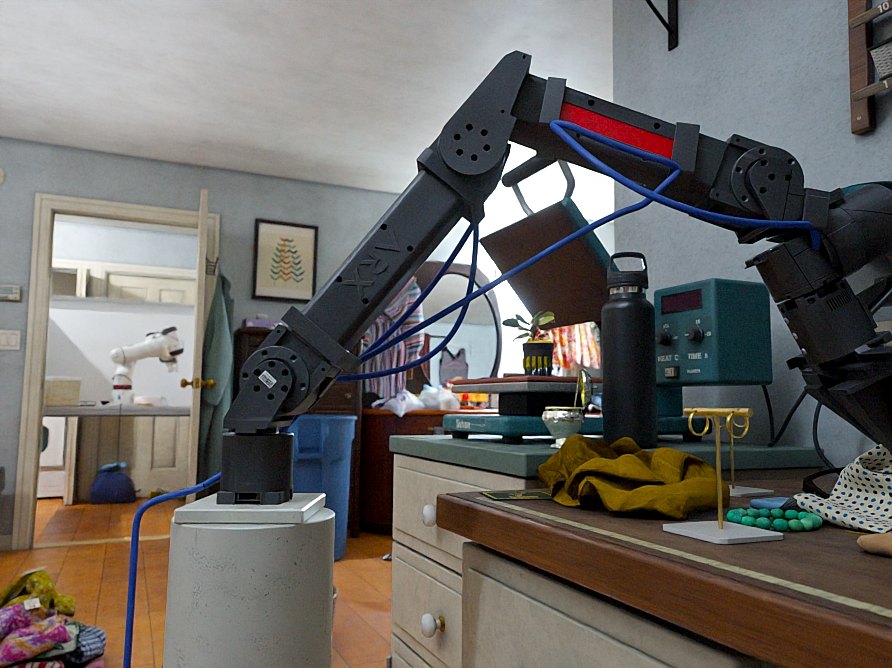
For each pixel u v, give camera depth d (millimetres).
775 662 371
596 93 3614
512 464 864
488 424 1061
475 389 1162
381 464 4674
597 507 682
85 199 4459
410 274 641
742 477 982
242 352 4359
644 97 1474
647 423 956
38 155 4393
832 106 1078
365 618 2854
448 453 1037
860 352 589
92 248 6397
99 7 2897
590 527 568
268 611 553
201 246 3884
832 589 390
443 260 5445
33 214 4354
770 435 1071
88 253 6381
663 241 1399
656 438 967
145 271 6545
